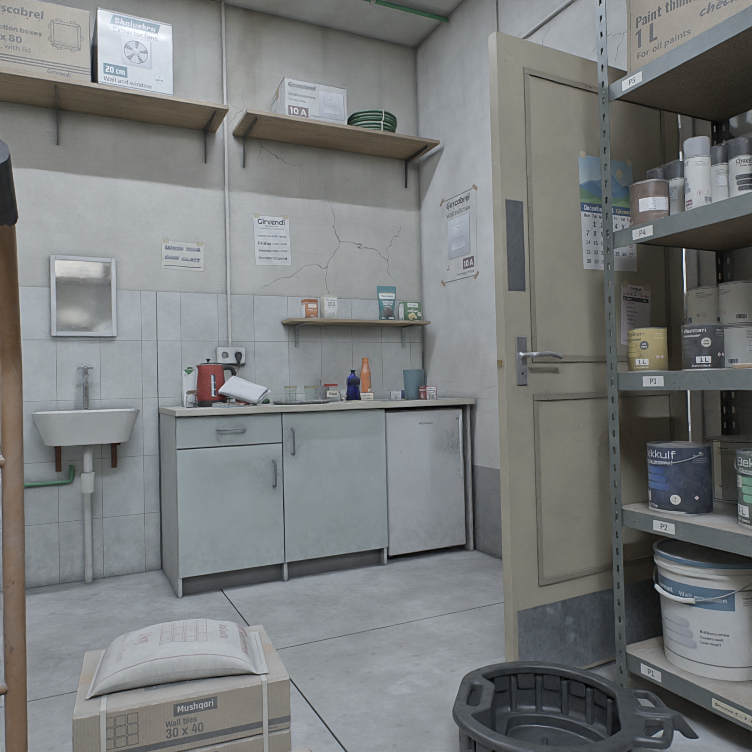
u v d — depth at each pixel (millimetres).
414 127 4117
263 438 3061
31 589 3077
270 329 3658
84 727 1220
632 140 2246
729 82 1885
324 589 2969
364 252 3939
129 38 3068
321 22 3817
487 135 3449
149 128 3411
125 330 3323
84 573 3209
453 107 3746
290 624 2544
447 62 3797
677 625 1771
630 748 1393
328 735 1732
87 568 3153
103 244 3297
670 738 1407
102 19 3013
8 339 782
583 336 2106
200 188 3519
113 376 3292
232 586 3038
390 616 2604
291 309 3716
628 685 1972
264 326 3643
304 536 3136
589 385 2112
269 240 3678
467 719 1495
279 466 3091
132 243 3359
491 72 1985
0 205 684
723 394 2229
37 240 3167
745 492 1606
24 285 3137
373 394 3556
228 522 2978
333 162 3866
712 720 1760
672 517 1754
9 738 790
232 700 1318
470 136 3593
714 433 2262
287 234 3726
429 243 4014
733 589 1684
